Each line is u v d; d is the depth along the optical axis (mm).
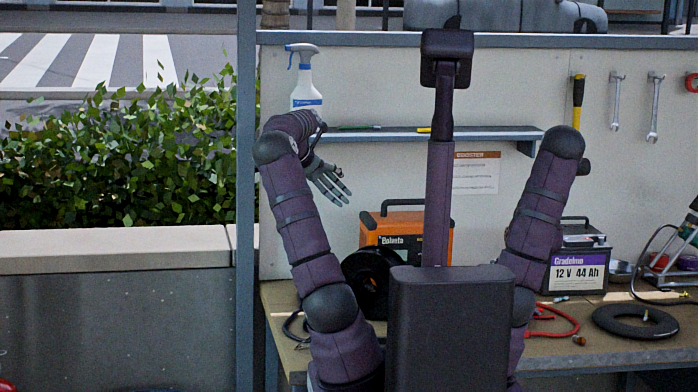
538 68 2932
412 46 2835
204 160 3316
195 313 2948
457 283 1740
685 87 3010
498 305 1765
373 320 2652
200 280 2924
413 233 2778
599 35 2918
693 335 2622
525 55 2913
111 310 2892
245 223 2828
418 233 2781
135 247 2894
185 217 3434
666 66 3016
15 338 2856
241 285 2876
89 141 3335
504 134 2819
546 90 2956
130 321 2913
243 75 2713
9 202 3432
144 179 3328
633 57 2985
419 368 1773
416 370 1773
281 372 3058
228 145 3348
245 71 2711
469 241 3037
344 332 1971
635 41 2943
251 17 2676
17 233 2989
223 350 2999
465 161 2961
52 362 2898
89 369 2927
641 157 3081
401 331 1753
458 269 1803
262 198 2864
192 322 2954
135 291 2892
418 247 2789
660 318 2665
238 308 2893
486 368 1795
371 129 2827
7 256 2783
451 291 1742
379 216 2811
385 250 2656
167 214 3390
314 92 2718
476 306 1758
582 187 3067
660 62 3008
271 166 2028
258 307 2985
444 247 1888
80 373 2925
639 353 2508
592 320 2704
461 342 1772
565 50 2934
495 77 2912
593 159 3049
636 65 2994
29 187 3332
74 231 3028
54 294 2845
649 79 3013
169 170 3371
